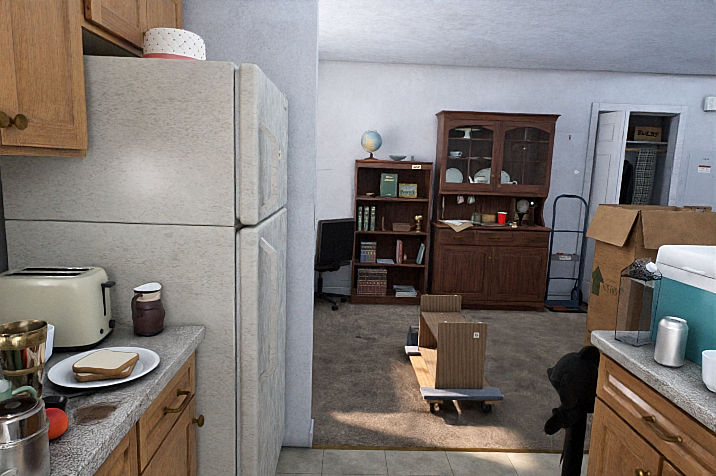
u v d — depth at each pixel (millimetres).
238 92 1402
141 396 1015
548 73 4954
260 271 1529
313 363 3444
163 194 1431
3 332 964
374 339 3960
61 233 1442
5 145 1043
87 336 1236
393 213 5117
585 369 1679
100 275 1292
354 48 4350
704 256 1276
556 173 5118
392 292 5115
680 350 1248
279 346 2067
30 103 1094
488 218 5044
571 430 1797
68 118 1251
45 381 1068
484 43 4028
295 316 2315
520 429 2663
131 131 1400
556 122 5034
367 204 5096
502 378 3305
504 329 4322
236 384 1553
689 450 1124
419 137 5024
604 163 4949
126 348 1224
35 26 1101
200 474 1576
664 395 1179
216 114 1398
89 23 1365
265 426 1735
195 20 2095
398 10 3251
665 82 4997
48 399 946
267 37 2113
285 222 2150
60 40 1200
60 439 853
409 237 5162
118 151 1408
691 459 1121
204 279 1474
